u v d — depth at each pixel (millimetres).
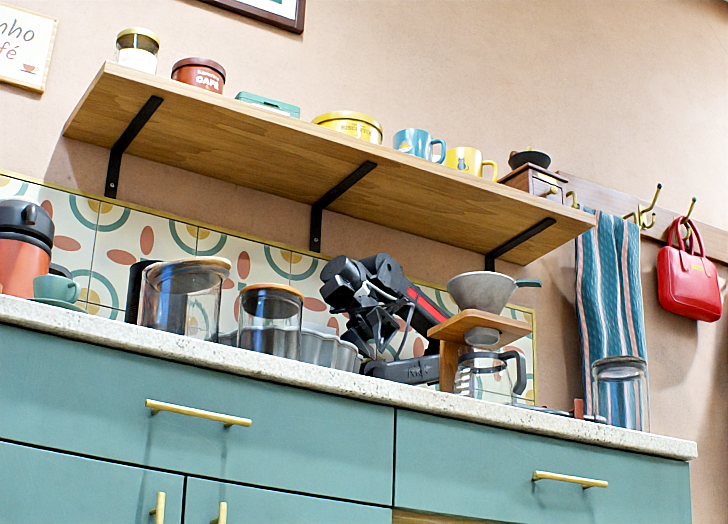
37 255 1739
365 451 1618
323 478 1568
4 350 1402
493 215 2311
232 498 1489
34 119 2055
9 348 1407
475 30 2733
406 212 2313
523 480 1740
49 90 2092
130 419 1457
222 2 2347
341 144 2073
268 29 2409
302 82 2404
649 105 2979
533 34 2838
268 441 1547
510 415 1752
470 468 1698
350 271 2007
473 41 2715
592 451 1832
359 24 2546
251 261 2174
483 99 2660
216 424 1517
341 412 1621
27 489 1354
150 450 1456
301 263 2230
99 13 2208
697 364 2721
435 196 2245
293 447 1562
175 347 1509
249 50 2363
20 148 2021
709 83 3168
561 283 2577
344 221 2330
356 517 1572
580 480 1752
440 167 2173
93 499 1393
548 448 1788
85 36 2173
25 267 1715
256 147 2093
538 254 2474
